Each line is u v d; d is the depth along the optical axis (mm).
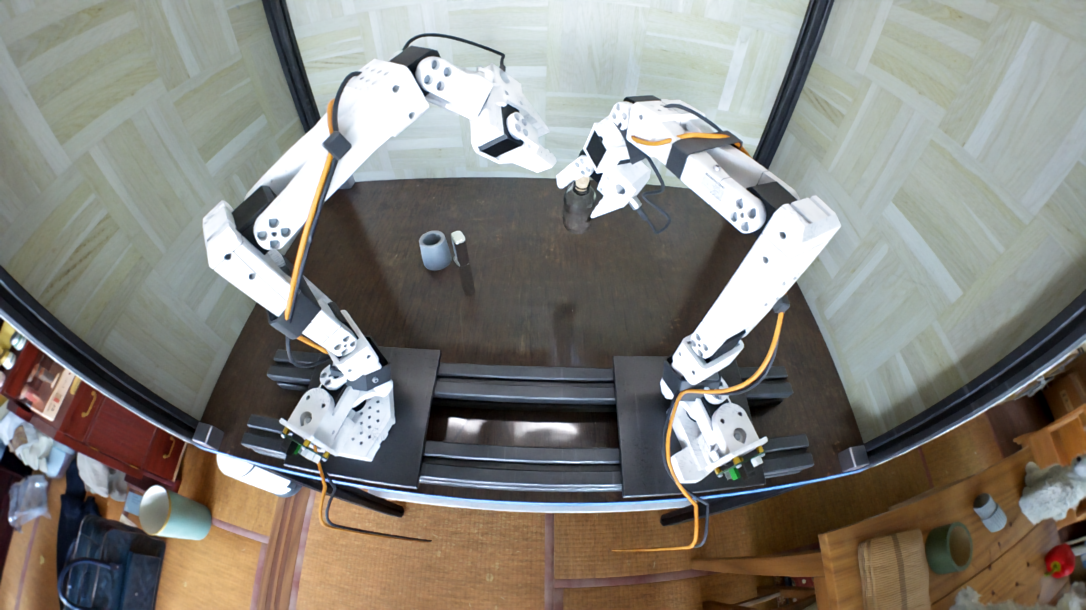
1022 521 323
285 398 399
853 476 1069
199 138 336
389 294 513
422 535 983
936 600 297
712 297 526
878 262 369
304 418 276
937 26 205
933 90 240
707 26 454
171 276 322
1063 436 782
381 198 667
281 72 470
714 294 530
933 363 276
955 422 220
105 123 193
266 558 856
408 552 945
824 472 353
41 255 145
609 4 443
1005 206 180
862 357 394
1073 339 106
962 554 312
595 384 398
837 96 407
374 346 341
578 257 570
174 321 329
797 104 509
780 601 802
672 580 911
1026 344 151
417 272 542
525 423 401
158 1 200
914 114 277
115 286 239
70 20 108
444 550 959
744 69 502
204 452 1048
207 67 315
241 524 910
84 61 143
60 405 514
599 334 480
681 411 342
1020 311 170
